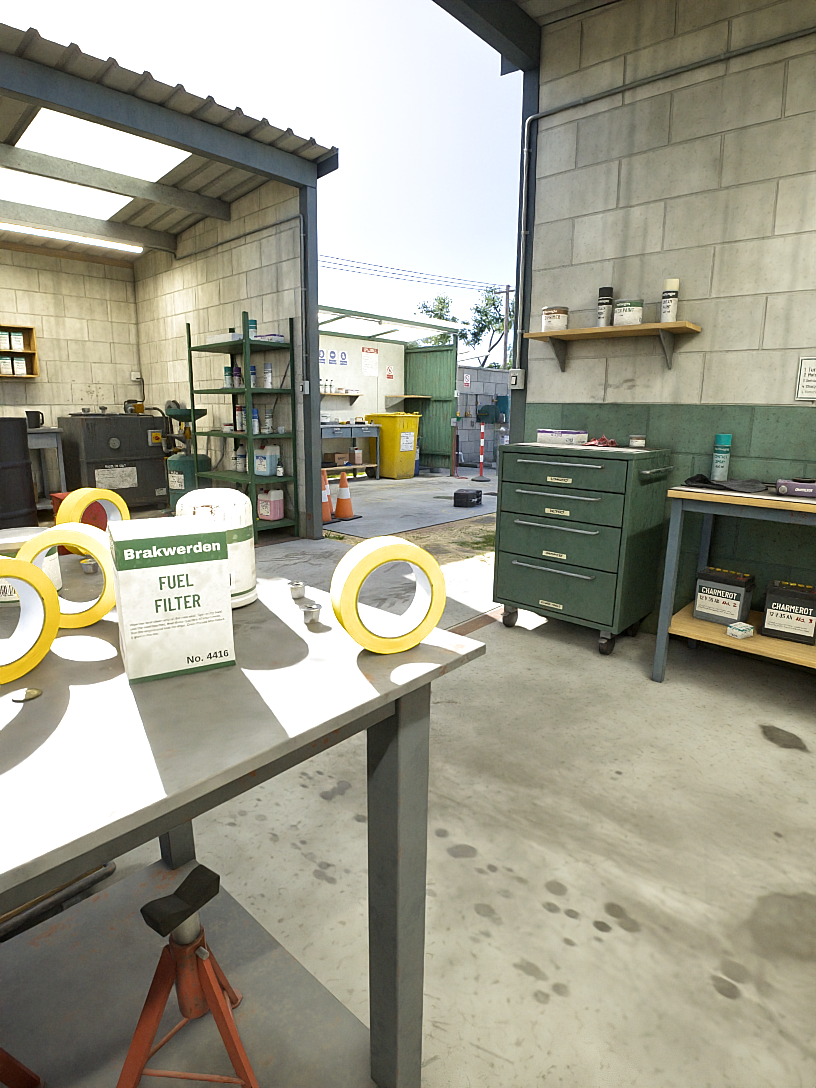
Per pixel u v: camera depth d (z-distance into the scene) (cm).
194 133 364.8
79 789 36.4
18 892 34.2
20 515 351.4
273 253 472.1
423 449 1016.2
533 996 107.3
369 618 68.1
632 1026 101.1
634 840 148.8
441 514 620.7
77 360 612.4
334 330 881.7
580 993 107.7
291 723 45.0
